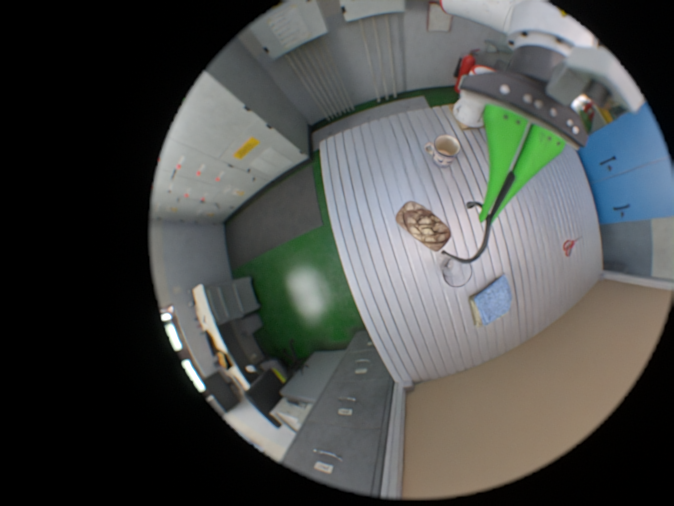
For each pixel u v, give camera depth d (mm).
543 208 518
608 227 712
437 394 396
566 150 538
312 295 1274
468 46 813
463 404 318
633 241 452
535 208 518
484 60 993
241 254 1261
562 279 507
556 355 327
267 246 1276
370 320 491
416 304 496
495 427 186
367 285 496
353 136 530
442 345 490
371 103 1368
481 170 526
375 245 502
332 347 1251
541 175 527
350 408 408
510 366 405
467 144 523
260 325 1184
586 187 532
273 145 834
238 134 512
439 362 486
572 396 140
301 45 407
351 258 499
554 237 516
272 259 1278
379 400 463
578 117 63
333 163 512
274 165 1047
